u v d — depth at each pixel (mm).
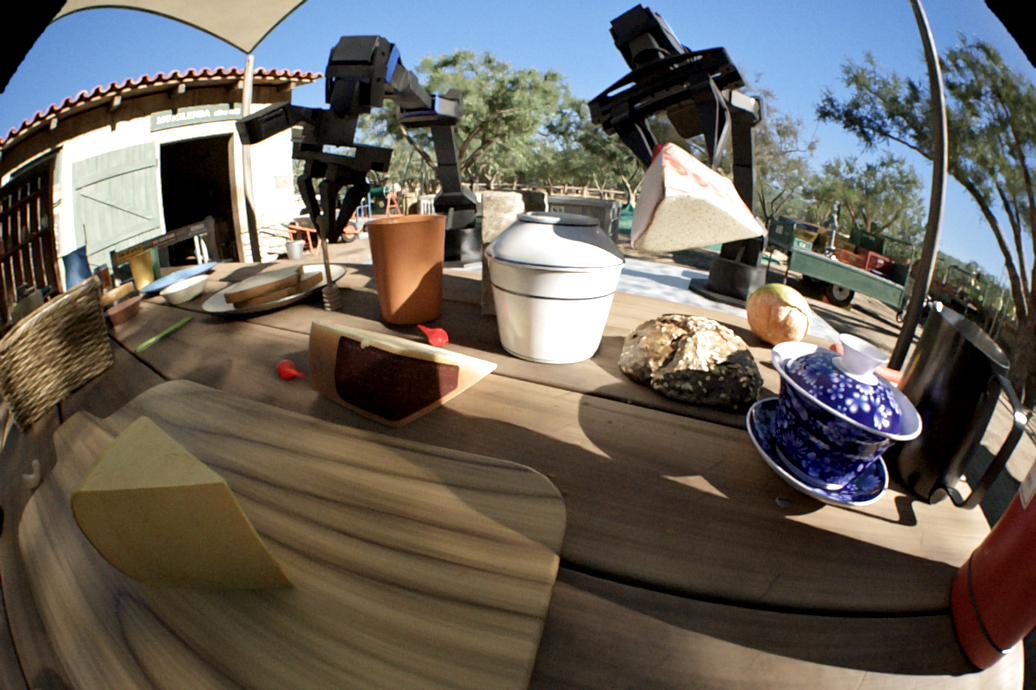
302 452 161
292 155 316
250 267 660
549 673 100
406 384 205
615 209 4136
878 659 78
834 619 102
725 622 112
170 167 5152
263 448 160
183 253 5400
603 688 95
